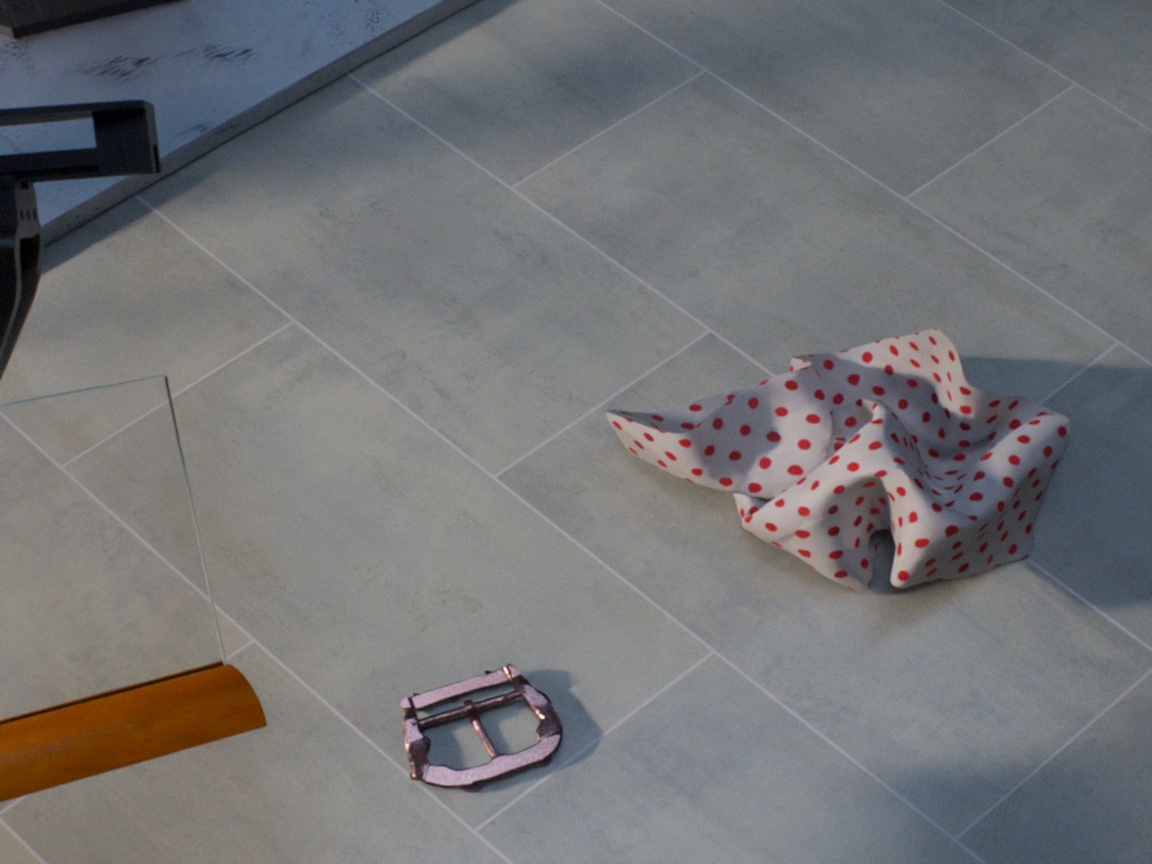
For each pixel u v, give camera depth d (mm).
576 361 853
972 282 881
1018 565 804
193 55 926
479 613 787
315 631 781
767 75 946
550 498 816
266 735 757
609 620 787
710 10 969
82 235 886
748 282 878
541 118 928
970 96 942
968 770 755
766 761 755
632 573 798
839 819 743
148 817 737
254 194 900
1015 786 751
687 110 933
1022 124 934
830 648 782
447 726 761
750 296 874
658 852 735
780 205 903
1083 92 946
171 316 862
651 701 768
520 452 828
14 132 899
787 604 792
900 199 906
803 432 788
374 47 938
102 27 936
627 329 863
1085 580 801
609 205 900
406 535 806
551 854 733
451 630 783
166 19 939
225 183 903
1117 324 871
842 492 755
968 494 758
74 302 865
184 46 929
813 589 796
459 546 803
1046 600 795
